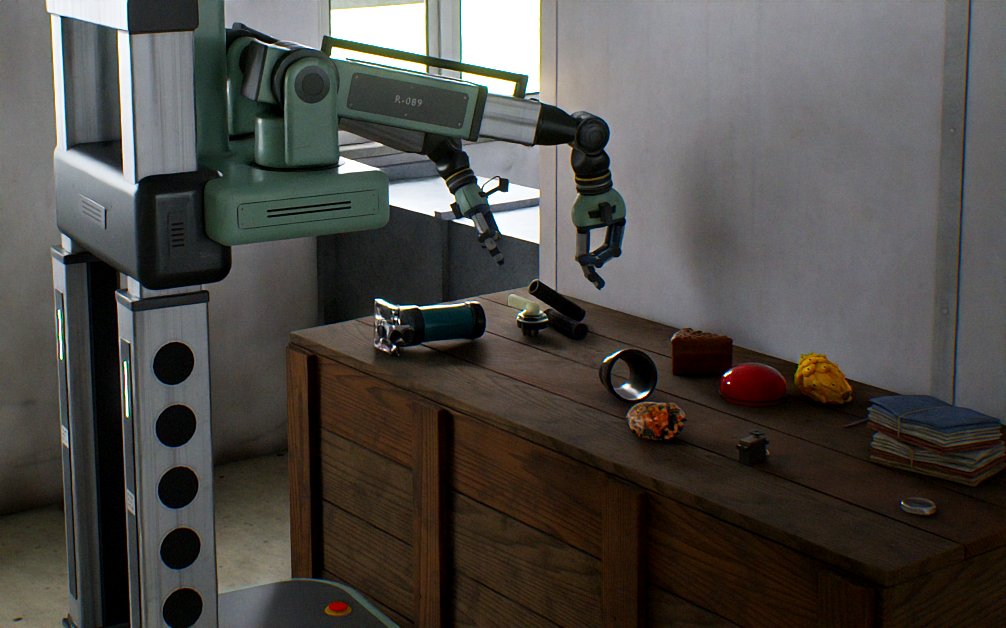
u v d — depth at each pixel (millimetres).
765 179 3210
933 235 2905
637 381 2945
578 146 2787
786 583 2346
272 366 4666
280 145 2609
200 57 2723
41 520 4255
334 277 4700
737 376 2894
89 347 2903
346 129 3241
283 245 4634
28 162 4207
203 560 2656
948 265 2883
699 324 3398
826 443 2684
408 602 3141
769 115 3185
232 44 2885
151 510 2608
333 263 4693
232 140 2911
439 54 4897
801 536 2321
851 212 3048
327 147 2593
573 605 2739
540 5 3700
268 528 4170
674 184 3414
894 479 2524
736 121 3256
